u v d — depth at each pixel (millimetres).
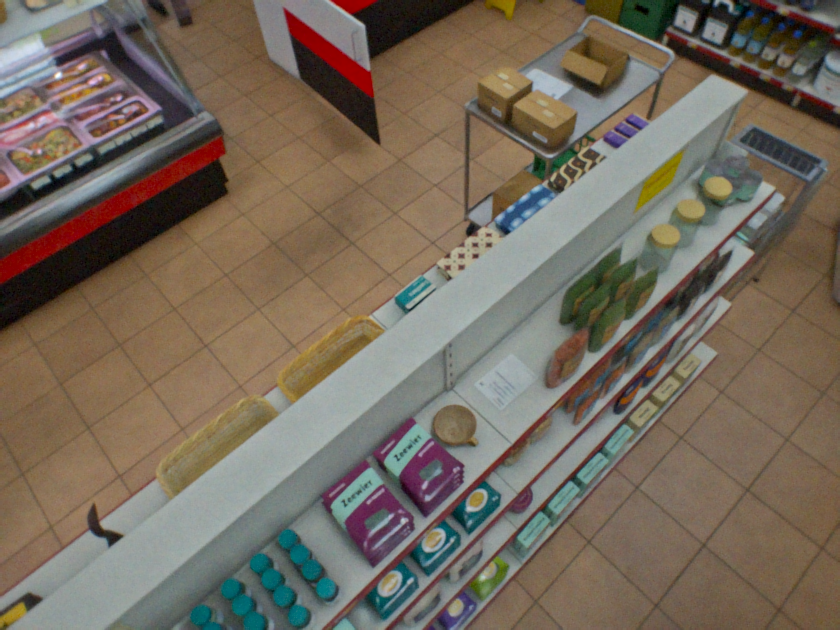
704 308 2129
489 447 1546
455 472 1399
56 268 3113
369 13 4085
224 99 4162
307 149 3826
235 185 3673
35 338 3103
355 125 3841
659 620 2240
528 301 1686
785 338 2886
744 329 2925
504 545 1972
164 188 3098
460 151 3748
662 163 1736
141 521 1483
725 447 2599
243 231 3454
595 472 2242
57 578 1417
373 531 1319
